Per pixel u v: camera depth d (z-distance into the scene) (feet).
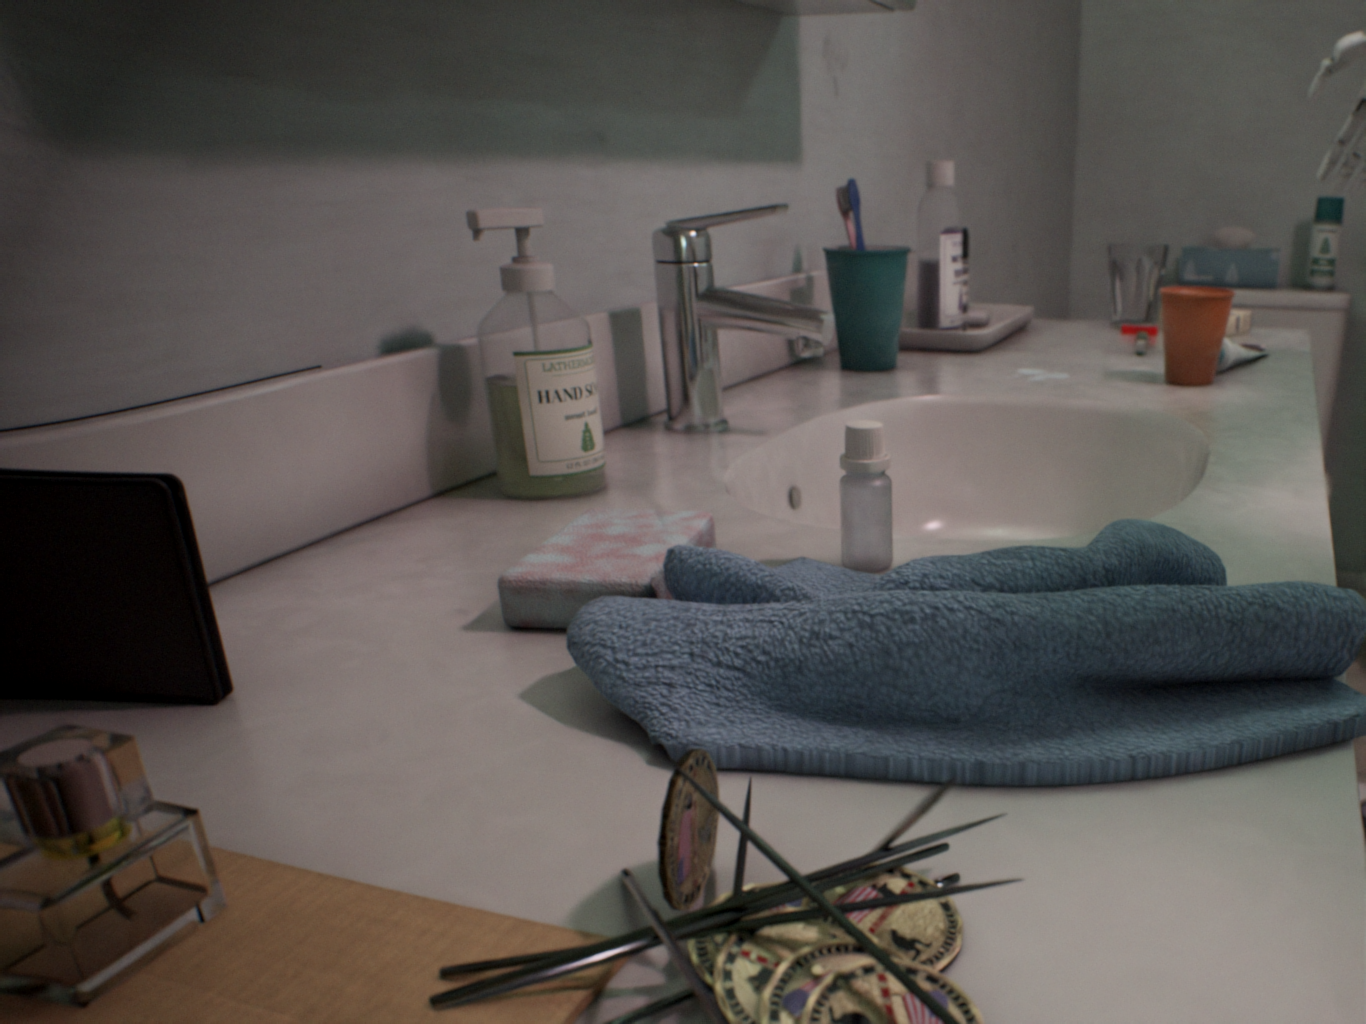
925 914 0.992
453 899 1.033
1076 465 3.441
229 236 1.817
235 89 1.793
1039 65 7.342
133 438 1.634
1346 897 1.054
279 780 1.228
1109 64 8.601
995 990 0.927
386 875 1.066
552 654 1.562
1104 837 1.144
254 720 1.362
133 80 1.645
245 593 1.775
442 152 2.275
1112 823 1.169
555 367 2.199
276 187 1.893
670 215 3.176
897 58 4.780
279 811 1.168
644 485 2.413
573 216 2.741
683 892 0.993
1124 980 0.941
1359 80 8.176
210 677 1.383
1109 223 9.048
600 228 2.857
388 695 1.434
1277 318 8.414
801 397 3.394
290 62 1.885
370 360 2.098
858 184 4.527
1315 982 0.941
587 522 1.856
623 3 2.812
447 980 0.911
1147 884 1.069
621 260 2.968
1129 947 0.981
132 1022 0.850
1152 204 8.906
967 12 5.668
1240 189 8.690
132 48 1.643
